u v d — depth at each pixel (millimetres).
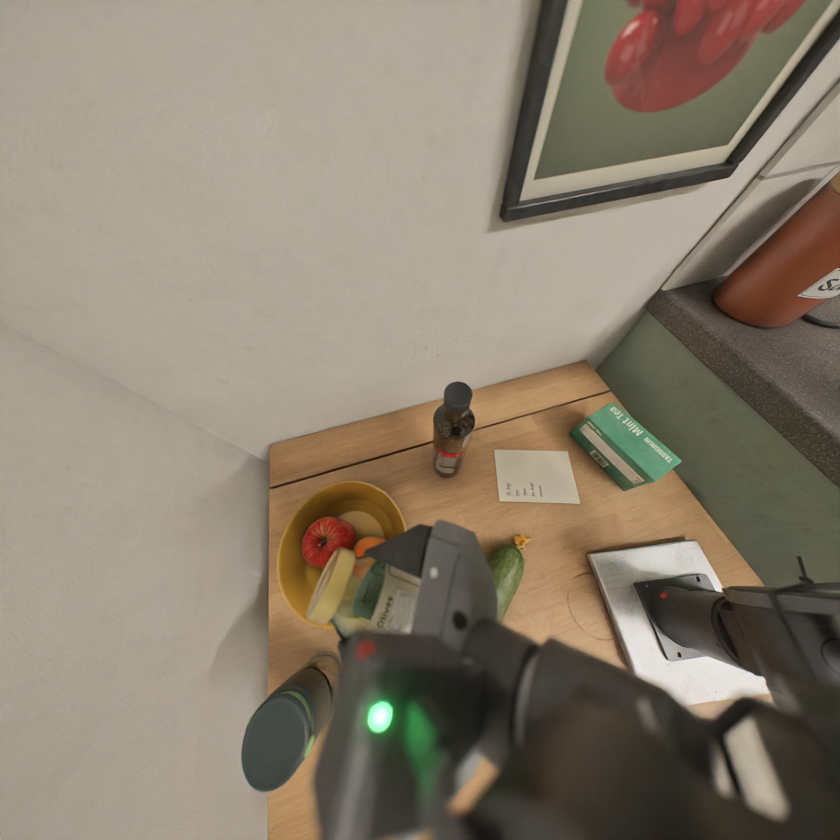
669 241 336
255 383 341
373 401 458
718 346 361
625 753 62
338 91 157
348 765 72
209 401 345
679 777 61
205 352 282
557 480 425
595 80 181
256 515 457
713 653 262
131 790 208
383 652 87
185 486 332
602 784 53
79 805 180
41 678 179
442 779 57
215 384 324
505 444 461
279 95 153
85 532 223
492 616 152
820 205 280
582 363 543
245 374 324
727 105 217
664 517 394
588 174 232
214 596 330
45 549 197
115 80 134
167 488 307
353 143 178
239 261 218
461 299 320
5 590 174
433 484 431
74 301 209
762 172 284
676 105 207
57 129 141
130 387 292
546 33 152
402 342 354
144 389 300
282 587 324
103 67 130
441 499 419
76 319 221
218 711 295
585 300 389
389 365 387
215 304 242
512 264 298
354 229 223
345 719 79
